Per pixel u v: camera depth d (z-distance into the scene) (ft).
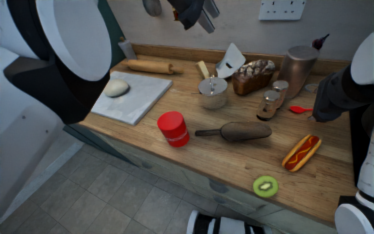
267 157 1.318
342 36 1.559
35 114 0.366
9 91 0.321
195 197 4.088
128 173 4.780
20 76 0.325
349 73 0.762
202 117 1.705
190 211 3.893
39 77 0.344
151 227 3.780
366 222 0.619
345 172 1.166
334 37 1.591
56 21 0.320
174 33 2.316
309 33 1.649
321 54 1.757
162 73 2.393
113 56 2.697
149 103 1.878
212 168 1.318
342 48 1.636
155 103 1.958
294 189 1.137
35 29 0.312
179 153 1.453
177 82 2.189
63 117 0.439
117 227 3.874
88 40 0.414
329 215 1.013
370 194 0.697
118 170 4.887
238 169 1.284
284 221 2.205
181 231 3.650
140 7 2.207
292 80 1.529
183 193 4.192
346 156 1.240
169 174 3.162
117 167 4.960
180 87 2.105
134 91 2.078
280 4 1.535
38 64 0.341
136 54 2.946
